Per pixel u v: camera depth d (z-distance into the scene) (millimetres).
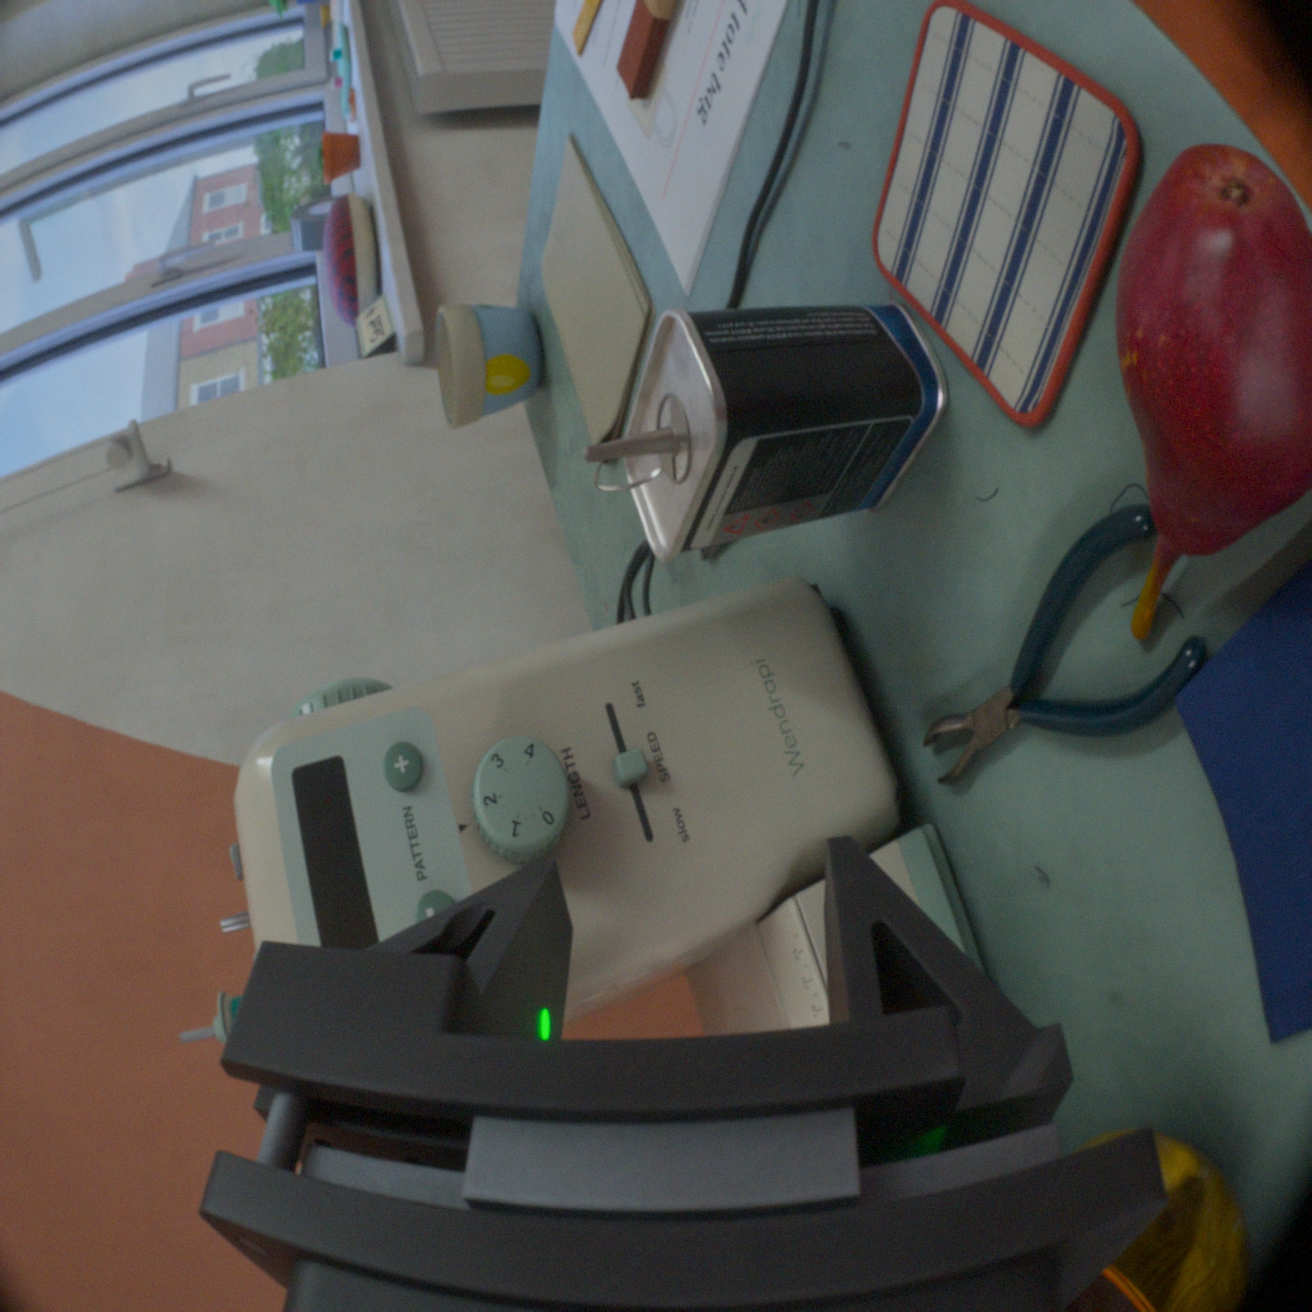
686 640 309
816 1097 64
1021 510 236
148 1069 530
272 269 1306
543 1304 55
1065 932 237
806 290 328
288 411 856
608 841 267
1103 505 201
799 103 289
